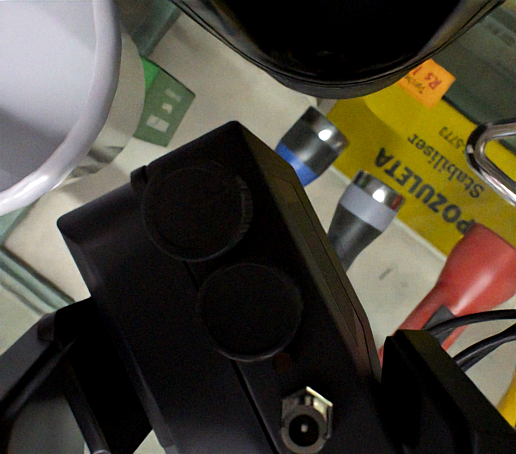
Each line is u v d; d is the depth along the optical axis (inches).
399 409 4.06
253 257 3.39
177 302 3.71
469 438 3.13
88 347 4.07
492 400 27.26
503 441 3.04
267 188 3.59
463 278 16.37
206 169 3.24
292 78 6.02
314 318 3.56
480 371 27.29
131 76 7.20
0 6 8.25
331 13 5.92
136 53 7.83
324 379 3.55
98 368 4.06
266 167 4.00
